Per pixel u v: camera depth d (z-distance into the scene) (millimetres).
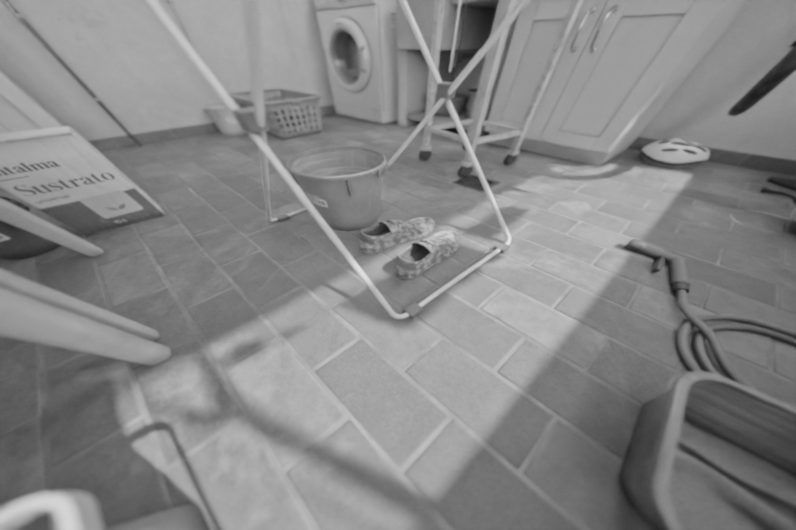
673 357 508
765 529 323
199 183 1153
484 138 1044
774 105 1078
